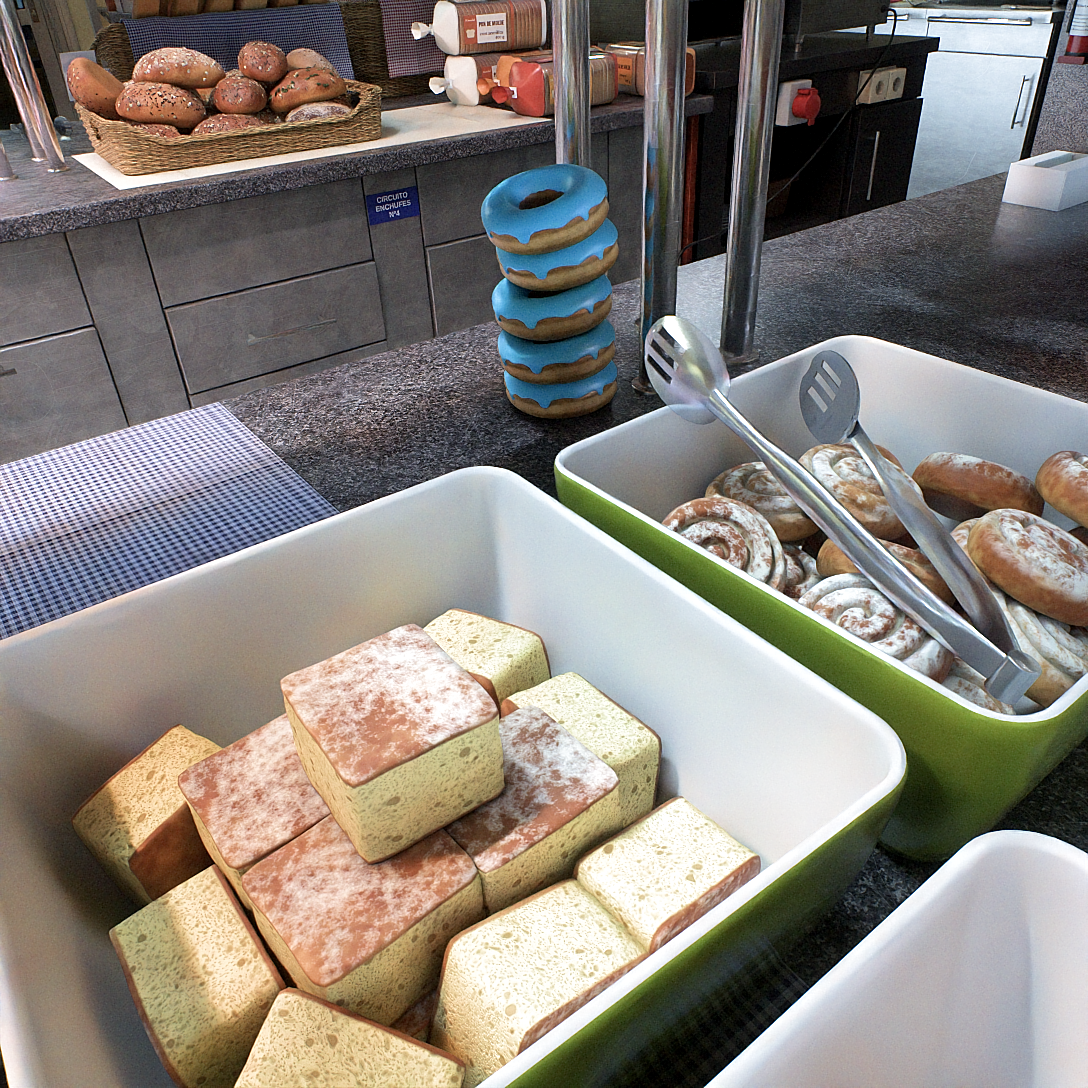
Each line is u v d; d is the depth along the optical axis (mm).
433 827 298
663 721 376
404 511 421
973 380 510
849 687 333
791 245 1125
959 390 518
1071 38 3455
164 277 1770
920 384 536
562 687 391
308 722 289
